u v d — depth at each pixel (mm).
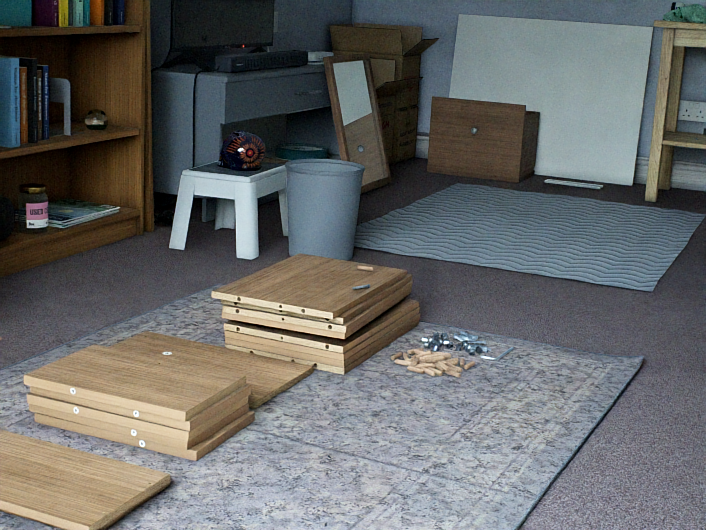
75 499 1709
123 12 3434
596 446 2114
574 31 5127
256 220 3403
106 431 2005
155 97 3839
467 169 5051
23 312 2745
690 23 4452
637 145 5041
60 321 2691
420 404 2261
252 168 3465
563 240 3852
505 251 3646
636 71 5027
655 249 3788
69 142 3220
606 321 2931
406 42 5436
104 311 2789
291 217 3390
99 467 1824
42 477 1776
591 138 5121
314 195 3317
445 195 4563
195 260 3333
